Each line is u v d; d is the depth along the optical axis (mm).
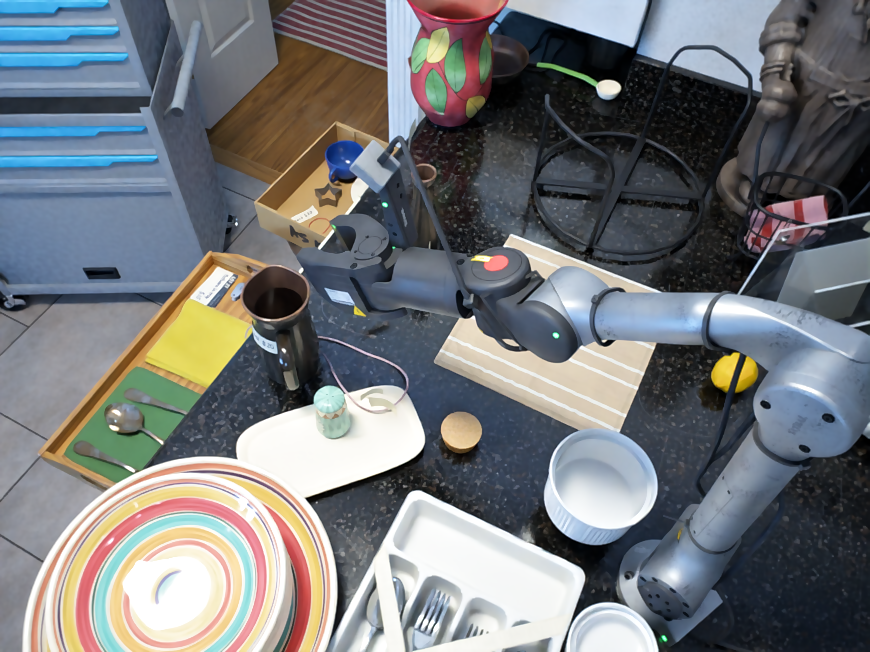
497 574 870
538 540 896
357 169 679
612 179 1027
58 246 1964
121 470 1217
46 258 2004
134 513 806
